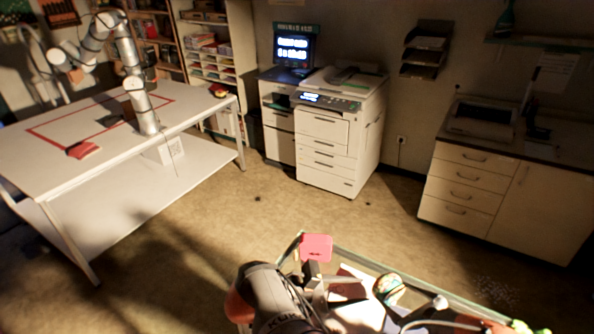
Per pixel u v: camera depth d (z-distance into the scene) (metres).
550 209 1.945
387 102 2.869
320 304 0.835
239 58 3.190
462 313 0.649
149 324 1.964
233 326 1.934
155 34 3.861
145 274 2.281
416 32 2.438
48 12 3.779
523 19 2.054
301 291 0.845
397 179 3.109
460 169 2.133
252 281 0.767
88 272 2.102
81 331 1.941
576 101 2.120
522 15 2.047
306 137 2.658
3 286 2.237
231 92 3.614
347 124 2.367
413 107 2.761
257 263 0.831
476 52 2.293
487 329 0.548
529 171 1.900
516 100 2.309
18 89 3.739
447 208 2.318
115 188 2.789
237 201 2.925
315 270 0.810
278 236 2.541
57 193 1.796
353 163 2.525
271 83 2.858
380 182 3.079
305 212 2.764
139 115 2.176
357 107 2.212
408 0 2.361
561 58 2.048
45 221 2.462
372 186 3.032
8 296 2.167
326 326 0.921
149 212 2.505
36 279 2.278
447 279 2.149
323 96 2.374
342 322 0.929
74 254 1.984
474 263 2.248
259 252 2.411
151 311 2.037
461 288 2.088
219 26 3.474
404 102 2.782
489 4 2.111
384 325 0.910
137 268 2.328
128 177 2.924
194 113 2.556
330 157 2.626
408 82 2.674
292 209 2.804
